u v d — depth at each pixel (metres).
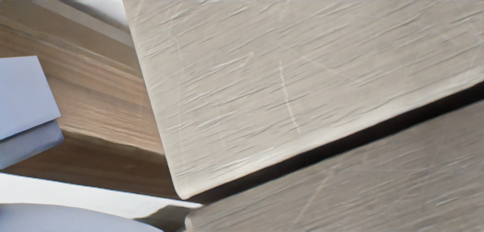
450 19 0.164
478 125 0.158
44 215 0.056
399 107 0.168
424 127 0.164
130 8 0.212
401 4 0.170
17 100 0.056
